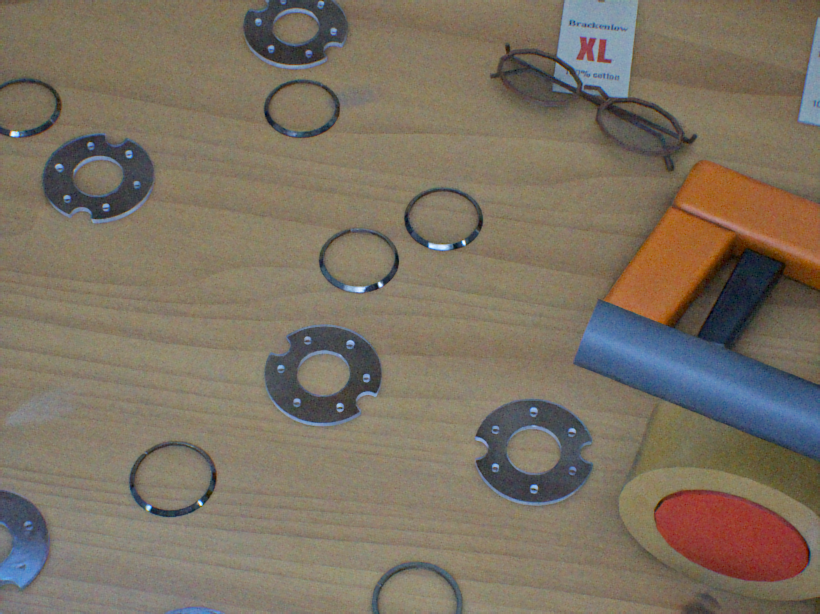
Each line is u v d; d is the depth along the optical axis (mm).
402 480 994
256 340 1041
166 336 1042
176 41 1162
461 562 968
